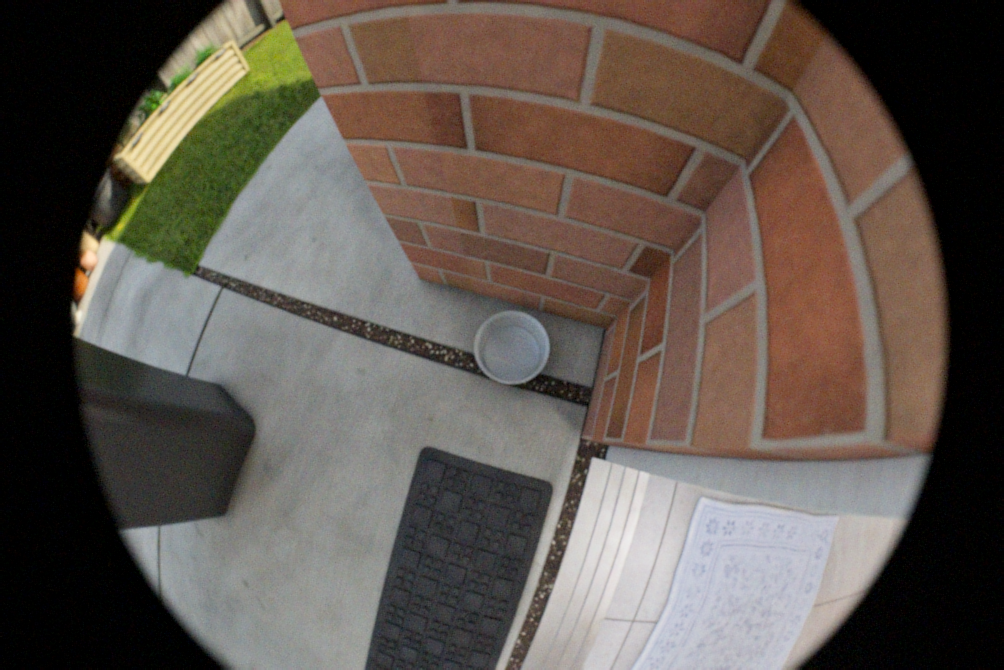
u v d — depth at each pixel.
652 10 0.137
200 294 0.765
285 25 1.836
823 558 0.490
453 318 0.730
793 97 0.140
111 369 0.283
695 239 0.322
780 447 0.131
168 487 0.372
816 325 0.125
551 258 0.507
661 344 0.360
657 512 0.588
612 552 0.563
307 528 0.570
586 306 0.636
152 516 0.320
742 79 0.156
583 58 0.196
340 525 0.578
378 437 0.643
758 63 0.137
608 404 0.519
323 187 0.878
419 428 0.651
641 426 0.349
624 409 0.429
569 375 0.687
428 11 0.175
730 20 0.118
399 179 0.412
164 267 0.813
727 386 0.203
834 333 0.110
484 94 0.255
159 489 0.347
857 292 0.096
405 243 0.599
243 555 0.529
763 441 0.147
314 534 0.567
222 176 0.956
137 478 0.291
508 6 0.165
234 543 0.537
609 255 0.449
